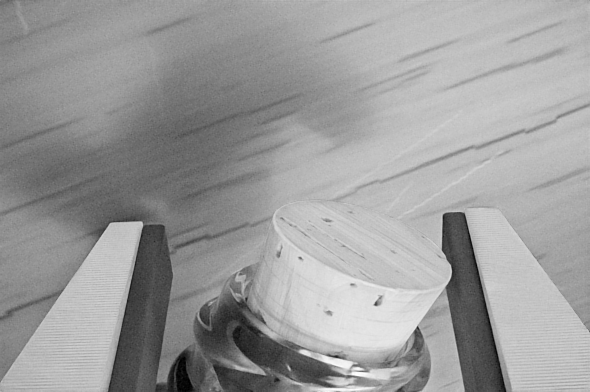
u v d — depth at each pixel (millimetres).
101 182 106
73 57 98
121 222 104
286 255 89
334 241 92
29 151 101
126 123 103
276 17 102
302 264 88
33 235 107
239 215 113
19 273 108
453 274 96
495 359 85
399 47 107
